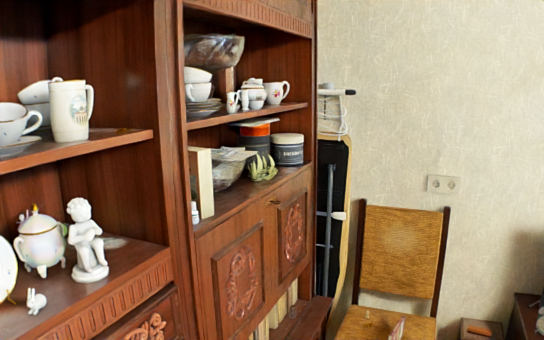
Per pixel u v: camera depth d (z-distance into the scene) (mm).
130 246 823
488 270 1761
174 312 843
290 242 1518
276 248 1397
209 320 1002
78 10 786
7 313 546
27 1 782
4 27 741
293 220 1523
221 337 1055
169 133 811
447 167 1738
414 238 1793
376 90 1786
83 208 651
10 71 773
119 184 845
